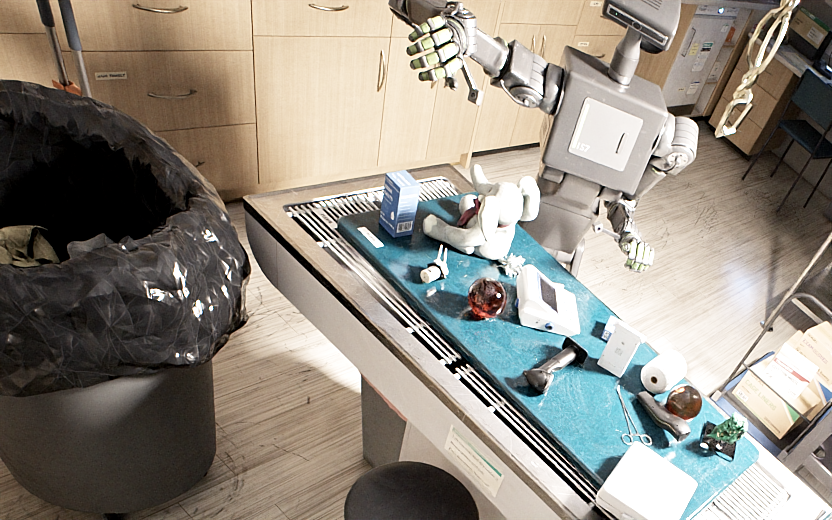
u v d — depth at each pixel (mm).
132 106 2144
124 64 2044
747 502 1557
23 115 1307
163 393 1490
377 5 2523
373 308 1415
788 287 4326
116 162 1415
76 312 1152
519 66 1533
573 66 1576
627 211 1889
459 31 1141
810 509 1635
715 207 4565
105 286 1163
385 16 2580
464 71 1216
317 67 2521
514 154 3855
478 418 1360
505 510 1446
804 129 4786
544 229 2094
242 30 2228
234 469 2054
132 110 2152
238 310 1449
